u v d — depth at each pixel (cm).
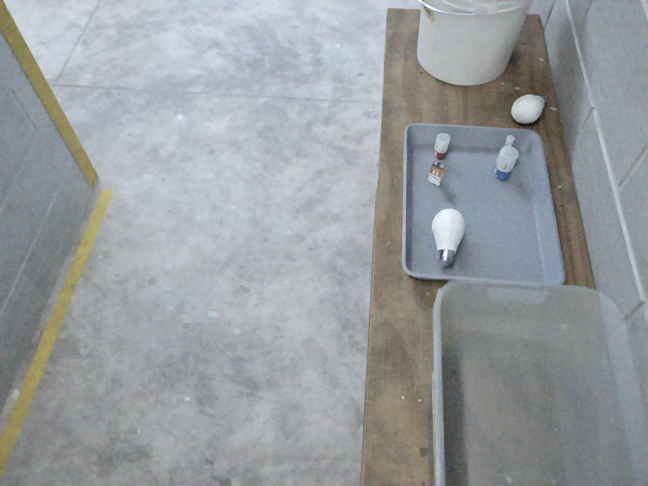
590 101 102.6
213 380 178.5
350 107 248.6
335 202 218.5
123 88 257.6
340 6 291.5
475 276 95.2
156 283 198.9
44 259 191.2
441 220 95.1
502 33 111.3
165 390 176.8
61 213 200.0
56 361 182.7
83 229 212.6
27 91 175.0
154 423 171.0
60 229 200.1
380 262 97.2
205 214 216.0
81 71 264.7
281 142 237.0
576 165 107.0
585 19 108.8
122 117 246.8
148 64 267.0
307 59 267.6
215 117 246.0
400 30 134.1
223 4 293.8
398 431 81.0
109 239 209.9
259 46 273.6
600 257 93.6
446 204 104.0
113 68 265.6
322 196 220.3
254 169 228.6
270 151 234.2
